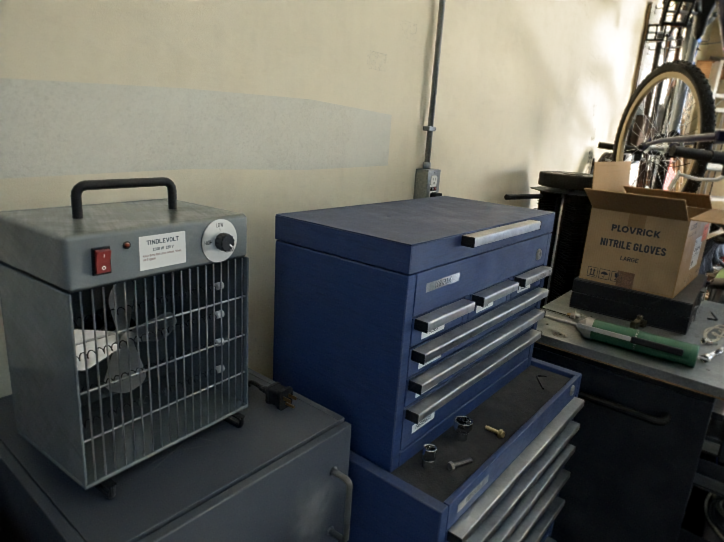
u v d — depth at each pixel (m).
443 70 1.584
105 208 0.691
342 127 1.294
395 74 1.410
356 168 1.370
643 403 1.353
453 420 1.046
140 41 0.872
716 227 2.185
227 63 1.008
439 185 1.710
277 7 1.069
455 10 1.564
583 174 2.229
